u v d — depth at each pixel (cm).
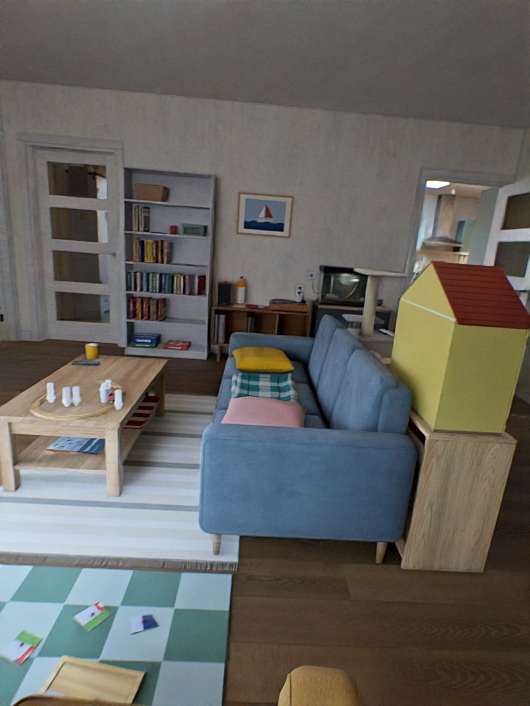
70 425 199.4
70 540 177.7
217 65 337.0
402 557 178.2
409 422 198.0
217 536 172.4
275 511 164.6
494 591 168.9
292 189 442.4
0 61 364.2
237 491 161.5
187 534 186.7
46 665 126.4
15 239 449.3
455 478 165.5
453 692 128.4
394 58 300.8
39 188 446.0
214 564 171.5
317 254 461.3
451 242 939.9
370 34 270.1
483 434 163.8
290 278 467.7
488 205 500.6
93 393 227.8
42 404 208.7
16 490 207.5
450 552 175.1
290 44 292.0
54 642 133.6
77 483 217.7
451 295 159.1
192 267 431.4
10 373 370.7
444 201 932.0
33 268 457.0
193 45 305.1
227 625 144.2
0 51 342.9
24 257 454.6
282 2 242.0
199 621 144.9
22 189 434.2
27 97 413.2
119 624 141.5
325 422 246.7
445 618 154.5
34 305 467.7
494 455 163.1
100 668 125.8
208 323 459.2
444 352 157.7
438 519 170.5
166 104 417.9
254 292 471.0
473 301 157.6
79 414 198.7
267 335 329.0
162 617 145.3
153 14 266.4
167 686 123.2
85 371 261.9
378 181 442.3
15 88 410.9
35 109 416.3
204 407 328.1
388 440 162.1
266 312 436.2
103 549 174.1
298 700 67.4
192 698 120.5
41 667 125.7
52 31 300.5
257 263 462.4
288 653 136.6
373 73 329.0
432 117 422.7
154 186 411.7
